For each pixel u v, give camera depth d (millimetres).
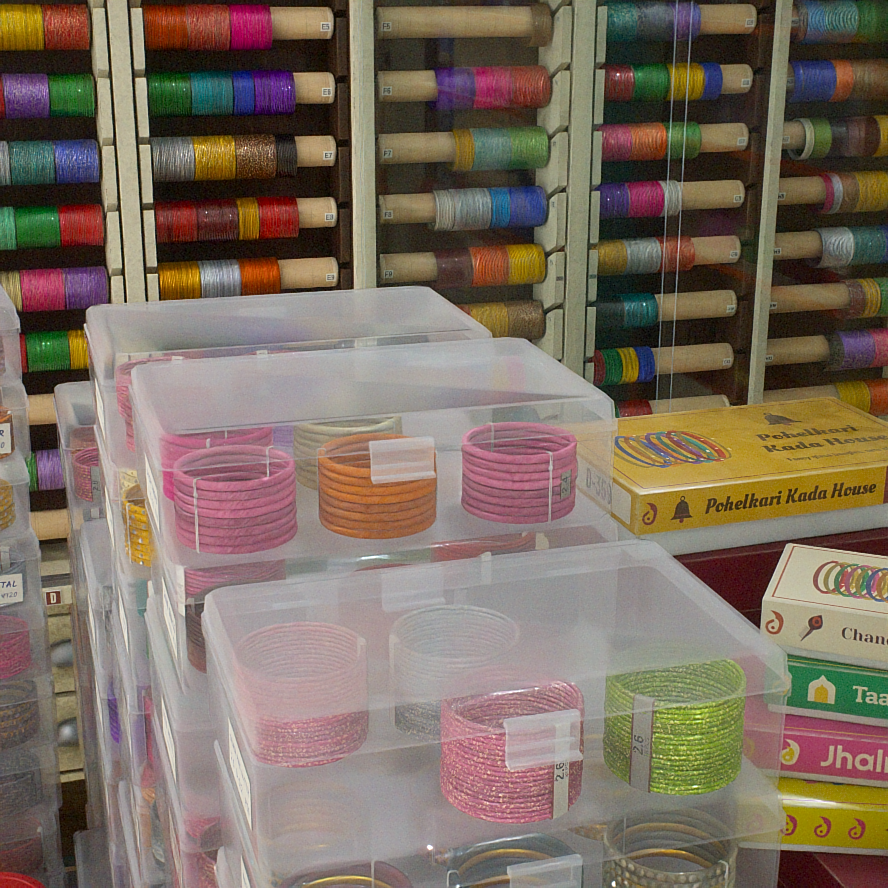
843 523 968
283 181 2447
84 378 2447
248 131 2406
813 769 815
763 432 1027
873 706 812
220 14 2229
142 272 2268
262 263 2370
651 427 1037
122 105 2187
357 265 2364
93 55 2218
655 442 1005
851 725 819
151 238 2261
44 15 2158
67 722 2452
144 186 2235
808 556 879
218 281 2342
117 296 2271
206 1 2328
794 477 941
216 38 2235
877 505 973
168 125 2366
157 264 2335
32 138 2312
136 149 2229
